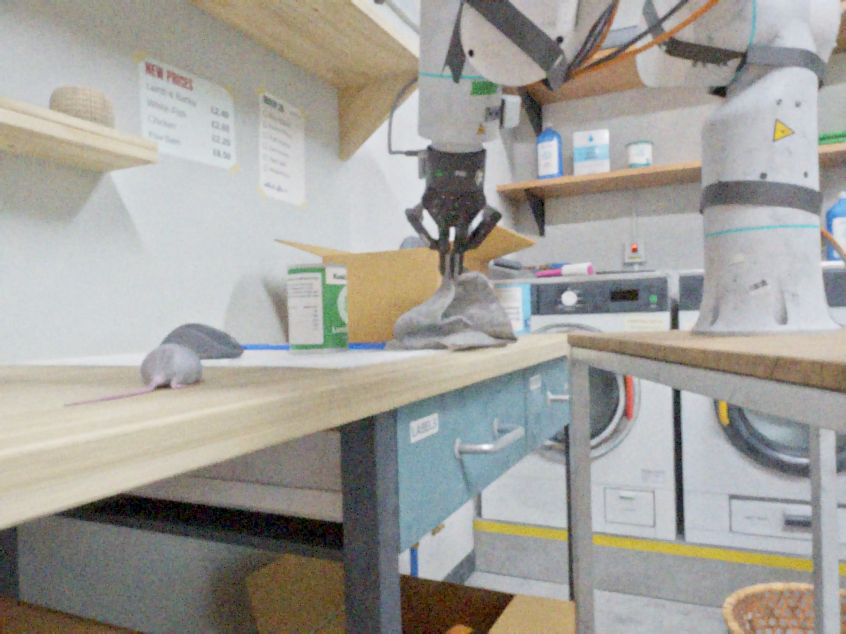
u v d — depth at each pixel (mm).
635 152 2504
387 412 519
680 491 2350
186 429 296
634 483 2051
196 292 1069
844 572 1813
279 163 1283
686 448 1983
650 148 2507
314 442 587
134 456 269
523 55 538
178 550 1048
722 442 1939
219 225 1124
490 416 756
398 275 1053
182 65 1054
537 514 2192
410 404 558
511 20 527
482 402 731
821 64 710
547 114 2851
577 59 610
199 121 1084
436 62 682
